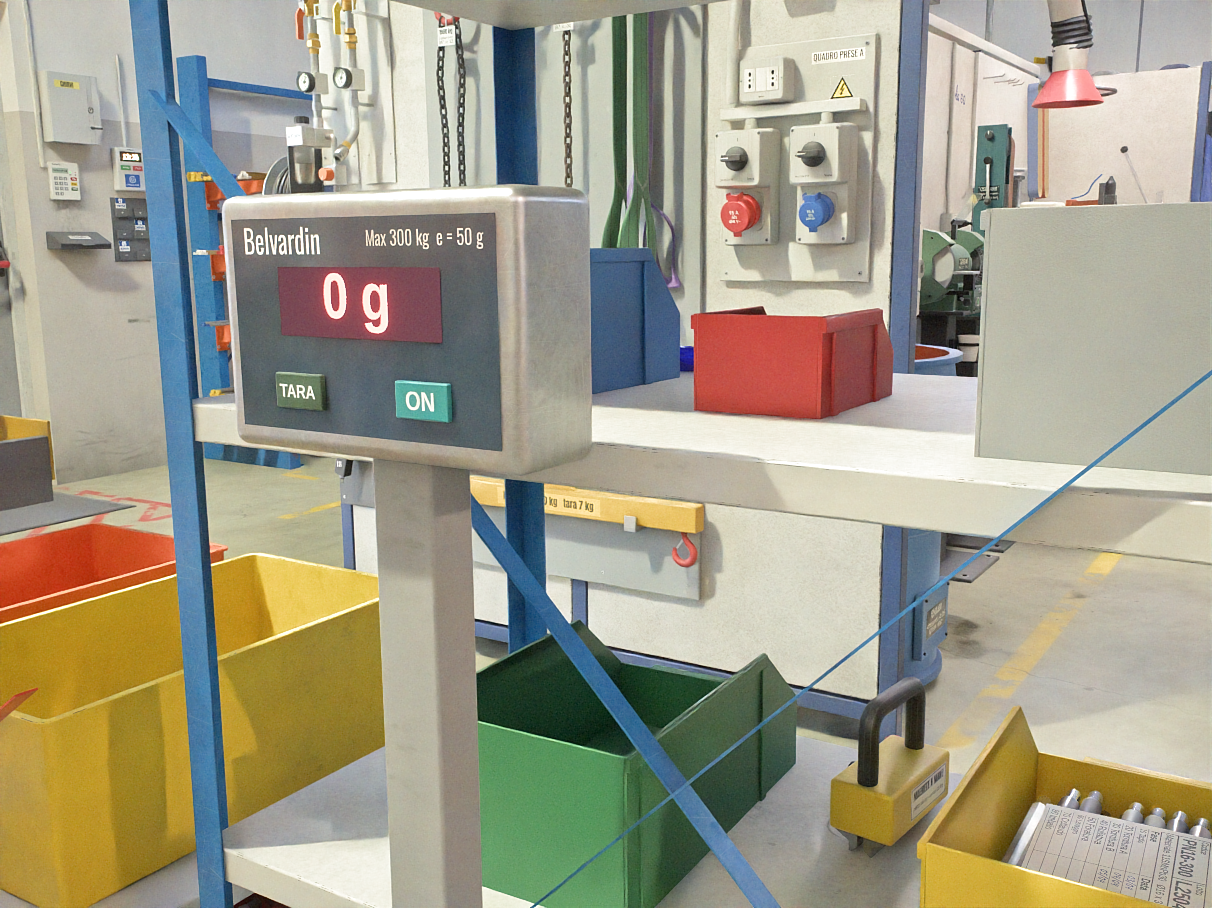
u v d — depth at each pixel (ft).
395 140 9.688
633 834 2.969
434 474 2.379
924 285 11.911
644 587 8.963
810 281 7.870
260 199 2.382
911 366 7.678
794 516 8.245
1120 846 2.996
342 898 3.193
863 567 8.023
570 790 3.011
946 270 11.831
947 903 2.482
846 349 2.915
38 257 17.407
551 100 8.740
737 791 3.536
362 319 2.264
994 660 10.044
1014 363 2.230
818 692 8.401
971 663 9.976
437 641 2.436
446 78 9.236
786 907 3.107
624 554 9.017
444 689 2.467
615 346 3.407
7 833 3.712
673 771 2.542
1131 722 8.748
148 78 3.084
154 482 18.120
